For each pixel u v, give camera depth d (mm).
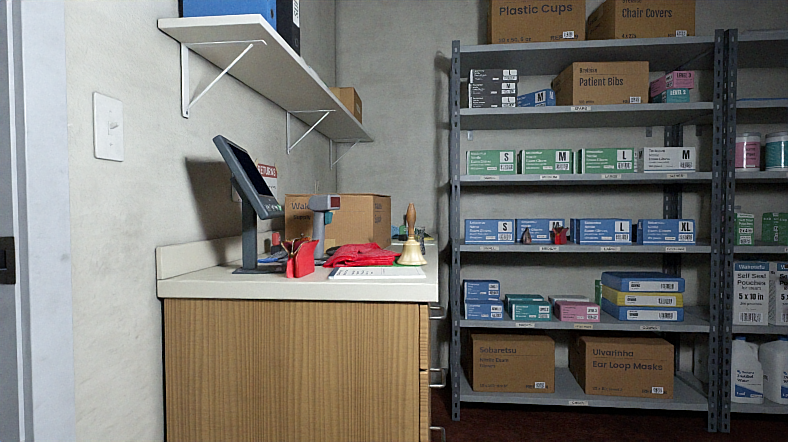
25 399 654
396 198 2658
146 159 933
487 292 2374
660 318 2153
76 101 752
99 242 803
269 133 1616
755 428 2129
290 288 931
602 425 2165
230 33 996
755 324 2088
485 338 2271
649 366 2160
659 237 2124
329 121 2014
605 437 2052
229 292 945
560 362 2590
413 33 2618
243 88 1400
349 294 919
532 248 2154
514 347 2228
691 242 2112
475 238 2221
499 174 2161
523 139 2573
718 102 2045
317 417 944
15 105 641
